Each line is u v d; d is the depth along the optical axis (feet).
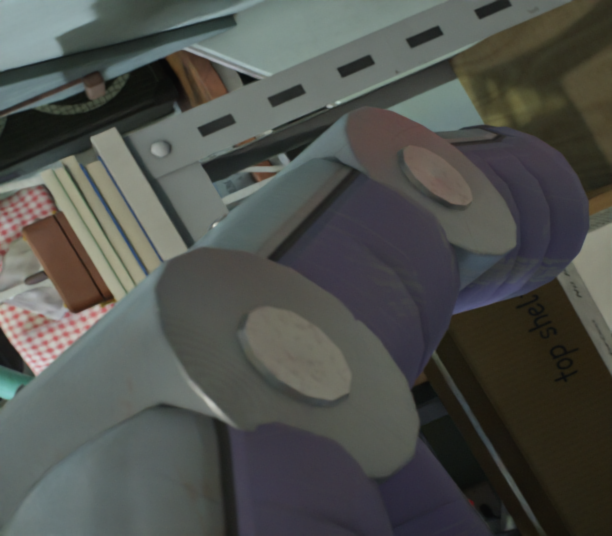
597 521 5.418
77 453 0.318
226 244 0.376
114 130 3.461
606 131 6.060
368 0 8.501
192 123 3.507
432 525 0.608
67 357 0.348
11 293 8.443
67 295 6.429
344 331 0.362
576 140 6.477
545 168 0.524
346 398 0.342
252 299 0.347
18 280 8.844
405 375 0.388
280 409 0.324
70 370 0.340
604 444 5.433
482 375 5.416
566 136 6.574
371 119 0.462
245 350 0.331
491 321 5.427
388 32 3.548
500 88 7.091
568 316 5.445
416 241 0.417
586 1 5.479
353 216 0.410
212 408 0.312
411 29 3.553
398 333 0.384
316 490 0.307
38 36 6.335
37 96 7.683
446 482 0.633
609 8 5.315
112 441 0.311
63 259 6.428
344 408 0.339
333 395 0.337
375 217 0.415
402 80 7.667
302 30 8.468
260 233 0.385
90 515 0.300
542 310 5.436
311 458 0.314
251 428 0.313
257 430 0.314
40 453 0.338
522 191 0.500
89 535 0.296
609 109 5.886
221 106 3.513
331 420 0.332
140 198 3.469
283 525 0.295
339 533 0.301
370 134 0.455
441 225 0.439
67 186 3.504
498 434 5.628
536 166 0.521
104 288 6.443
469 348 5.417
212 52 8.435
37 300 8.827
